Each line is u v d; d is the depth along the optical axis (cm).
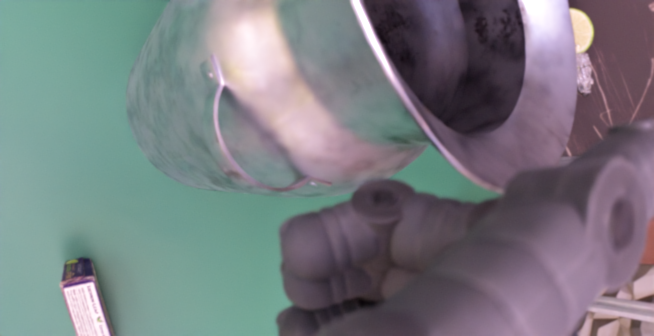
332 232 7.7
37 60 27.4
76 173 29.7
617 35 37.6
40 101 27.8
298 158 16.6
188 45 15.9
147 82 22.3
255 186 15.5
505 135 14.3
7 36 25.7
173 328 34.2
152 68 20.8
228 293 37.6
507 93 16.7
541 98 15.8
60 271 28.5
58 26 28.3
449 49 22.1
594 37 40.0
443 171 56.1
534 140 14.5
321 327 9.5
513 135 14.4
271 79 14.5
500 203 5.2
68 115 29.3
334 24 11.5
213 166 20.6
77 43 29.5
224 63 14.9
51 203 28.4
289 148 16.2
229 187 24.5
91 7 30.0
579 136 56.9
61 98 28.9
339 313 9.7
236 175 15.2
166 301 34.0
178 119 19.3
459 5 19.4
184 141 20.6
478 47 19.1
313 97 14.4
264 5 13.7
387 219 7.6
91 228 30.4
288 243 7.8
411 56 26.2
